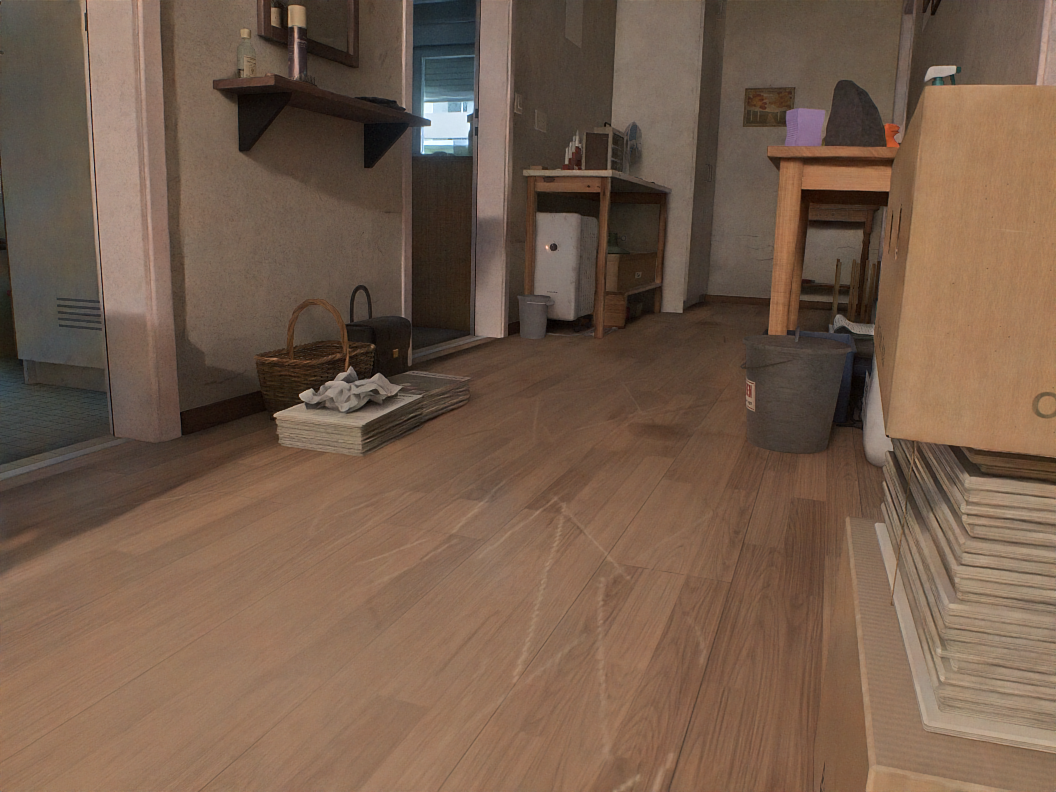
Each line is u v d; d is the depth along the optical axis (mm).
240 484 1588
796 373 1883
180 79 1805
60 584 1122
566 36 4249
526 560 1271
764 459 1883
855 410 2452
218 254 1989
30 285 2344
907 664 493
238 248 2055
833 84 5588
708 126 5427
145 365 1820
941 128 338
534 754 797
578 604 1126
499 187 3669
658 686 925
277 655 964
